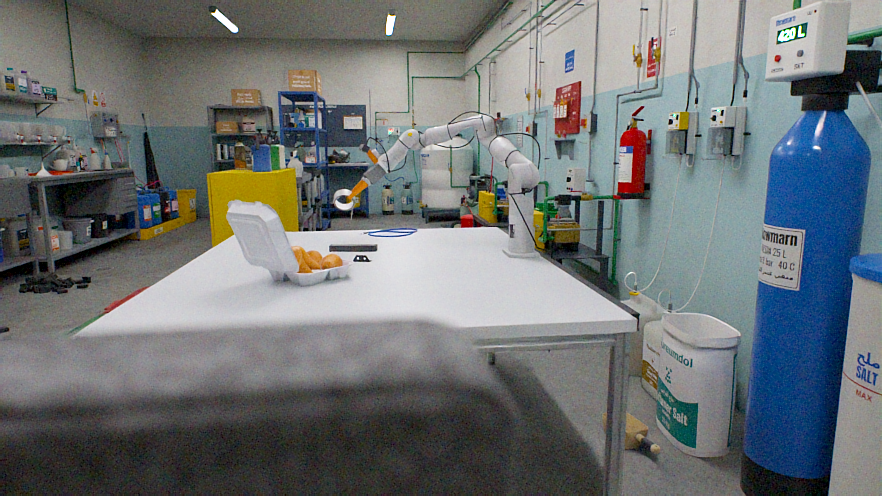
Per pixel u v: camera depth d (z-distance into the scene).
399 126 9.642
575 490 1.896
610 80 3.709
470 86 9.133
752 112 2.321
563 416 2.415
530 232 2.079
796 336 1.670
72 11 6.906
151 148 9.220
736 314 2.460
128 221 7.194
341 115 9.483
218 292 1.627
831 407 1.689
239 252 2.249
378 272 1.872
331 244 2.274
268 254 1.615
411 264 1.996
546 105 5.109
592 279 4.116
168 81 9.106
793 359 1.683
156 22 7.962
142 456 0.134
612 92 3.682
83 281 4.887
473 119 2.390
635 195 3.168
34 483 0.132
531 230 2.113
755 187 2.315
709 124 2.622
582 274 4.316
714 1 2.558
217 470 0.139
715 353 2.023
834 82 1.565
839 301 1.628
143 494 0.138
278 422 0.136
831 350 1.652
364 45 9.351
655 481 1.944
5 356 0.153
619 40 3.557
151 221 7.395
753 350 1.815
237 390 0.135
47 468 0.131
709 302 2.660
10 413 0.127
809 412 1.688
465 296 1.565
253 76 9.239
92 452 0.131
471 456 0.150
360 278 1.788
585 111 4.164
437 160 8.422
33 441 0.128
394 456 0.146
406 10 7.366
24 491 0.132
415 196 9.880
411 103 9.599
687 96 2.772
